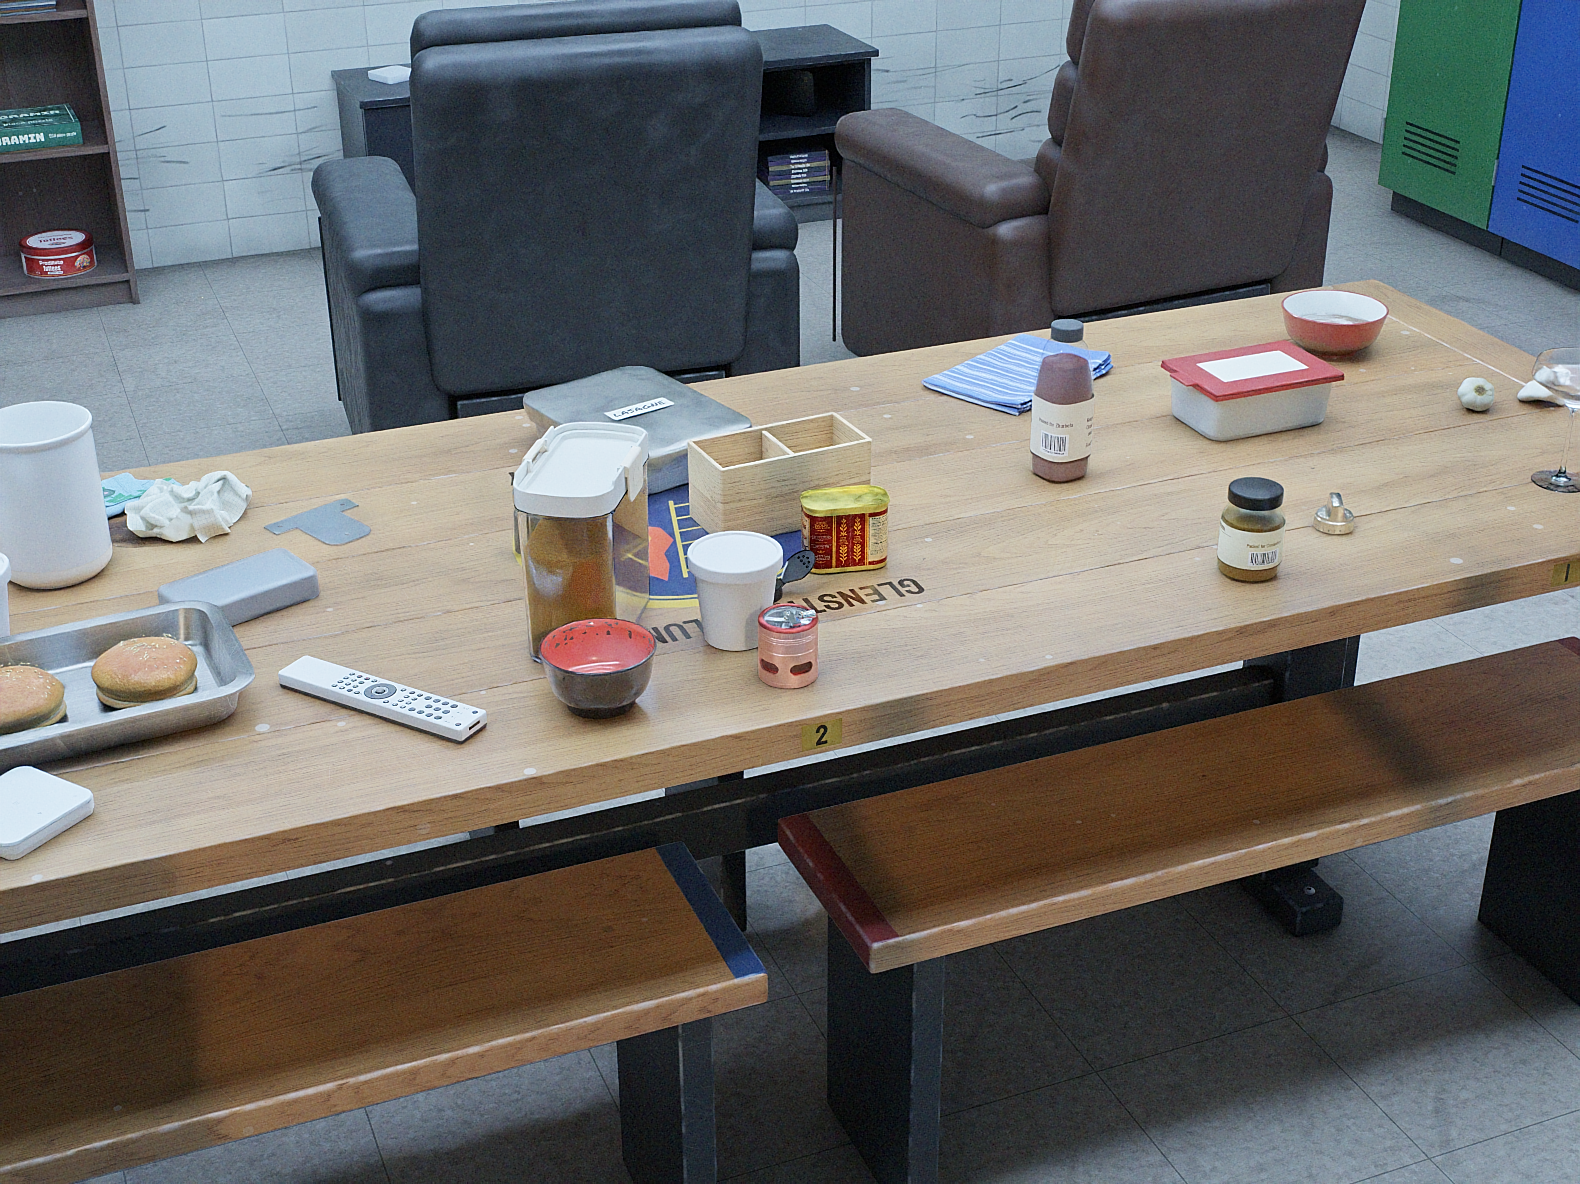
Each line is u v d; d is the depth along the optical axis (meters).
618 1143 2.656
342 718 2.118
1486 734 2.670
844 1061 2.623
